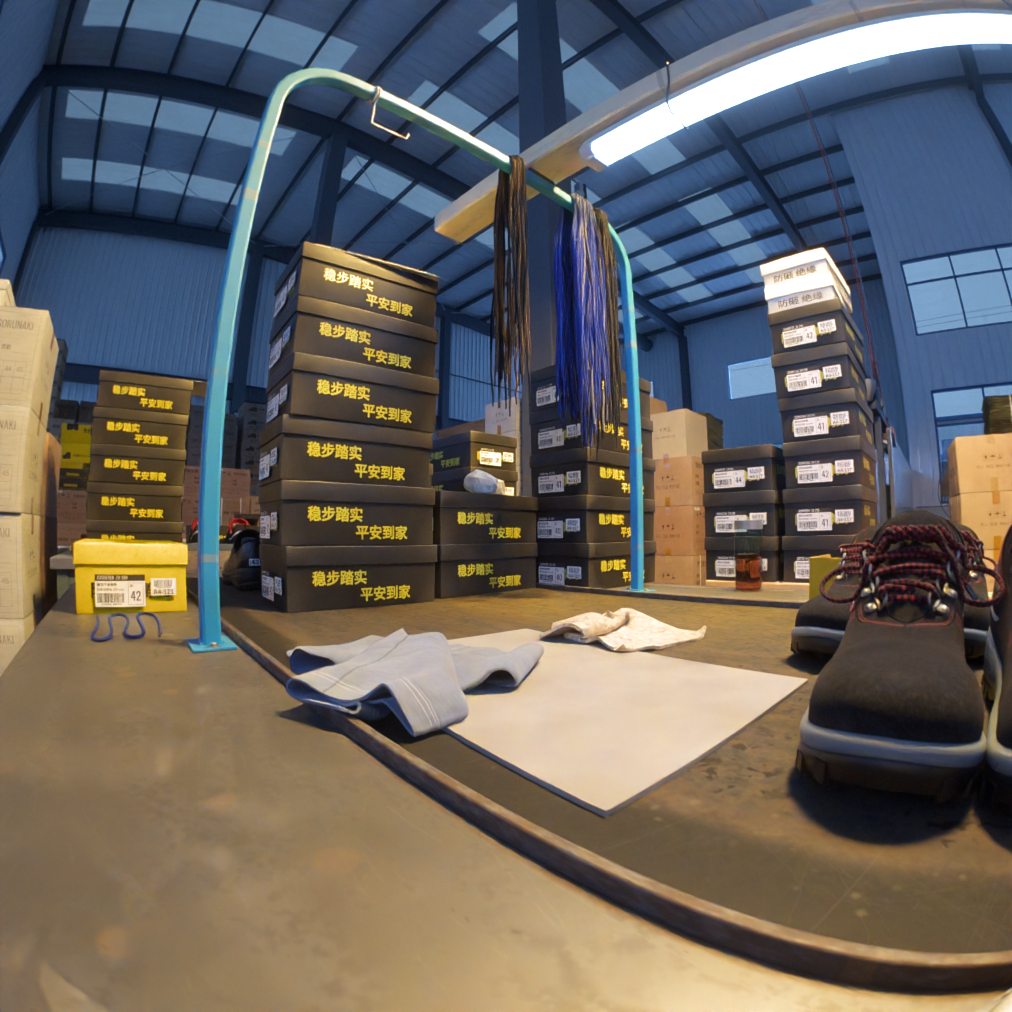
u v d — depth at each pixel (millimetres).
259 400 13461
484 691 430
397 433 1010
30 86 4083
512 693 424
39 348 1068
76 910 100
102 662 421
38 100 4969
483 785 262
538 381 1377
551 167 993
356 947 129
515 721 356
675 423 3619
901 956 81
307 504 881
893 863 142
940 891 111
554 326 3910
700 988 105
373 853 190
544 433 1347
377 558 961
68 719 269
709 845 190
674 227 12720
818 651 457
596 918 149
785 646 559
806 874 154
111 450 1304
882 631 260
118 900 118
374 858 186
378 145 9644
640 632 680
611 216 12541
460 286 16934
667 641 614
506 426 4220
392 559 983
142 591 723
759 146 9042
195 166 9437
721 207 11561
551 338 3881
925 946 86
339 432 927
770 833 191
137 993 75
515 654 463
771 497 1201
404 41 6862
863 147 7114
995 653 266
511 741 318
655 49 6463
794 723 321
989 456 1940
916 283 6782
